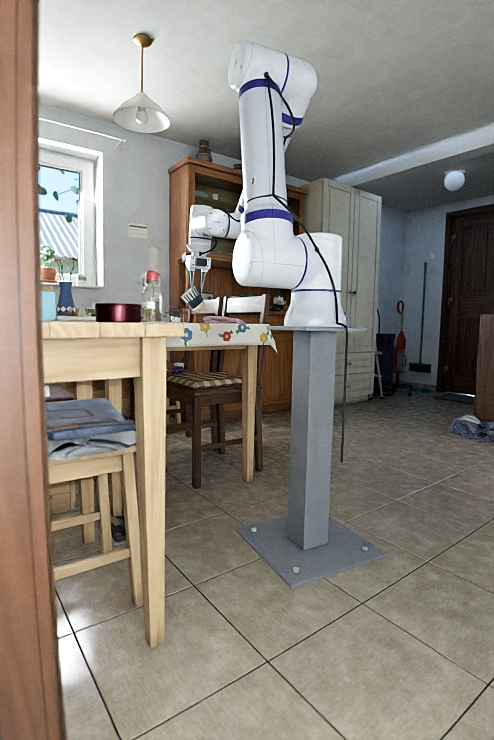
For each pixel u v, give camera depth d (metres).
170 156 3.071
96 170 2.891
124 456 1.022
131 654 0.903
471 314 4.381
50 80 2.268
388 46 1.948
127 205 2.915
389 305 4.889
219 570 1.236
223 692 0.811
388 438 2.733
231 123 2.789
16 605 0.548
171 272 3.123
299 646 0.938
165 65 2.140
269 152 1.174
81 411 1.089
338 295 1.261
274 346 1.871
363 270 3.776
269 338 1.869
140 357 0.848
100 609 1.049
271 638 0.962
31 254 0.526
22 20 0.489
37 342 0.542
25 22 0.491
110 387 1.500
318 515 1.344
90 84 2.316
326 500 1.353
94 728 0.724
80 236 2.904
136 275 3.007
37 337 0.541
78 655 0.894
